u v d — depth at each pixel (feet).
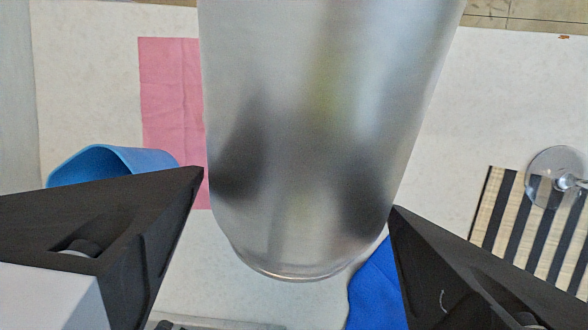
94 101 0.979
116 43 0.951
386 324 1.102
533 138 1.014
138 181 0.266
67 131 0.994
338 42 0.174
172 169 0.316
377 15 0.168
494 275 0.241
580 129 1.011
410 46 0.185
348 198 0.243
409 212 0.352
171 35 0.949
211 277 1.082
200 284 1.086
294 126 0.206
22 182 0.952
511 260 1.077
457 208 1.051
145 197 0.239
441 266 0.251
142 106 0.978
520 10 3.416
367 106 0.199
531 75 0.981
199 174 0.328
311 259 0.277
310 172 0.224
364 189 0.243
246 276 1.083
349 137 0.210
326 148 0.213
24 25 0.925
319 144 0.211
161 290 1.088
